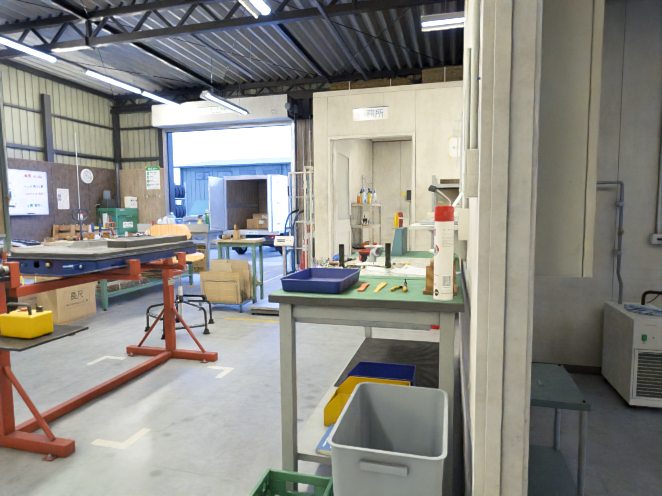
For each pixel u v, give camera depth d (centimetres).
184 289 653.9
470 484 131.0
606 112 291.7
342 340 393.1
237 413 253.9
